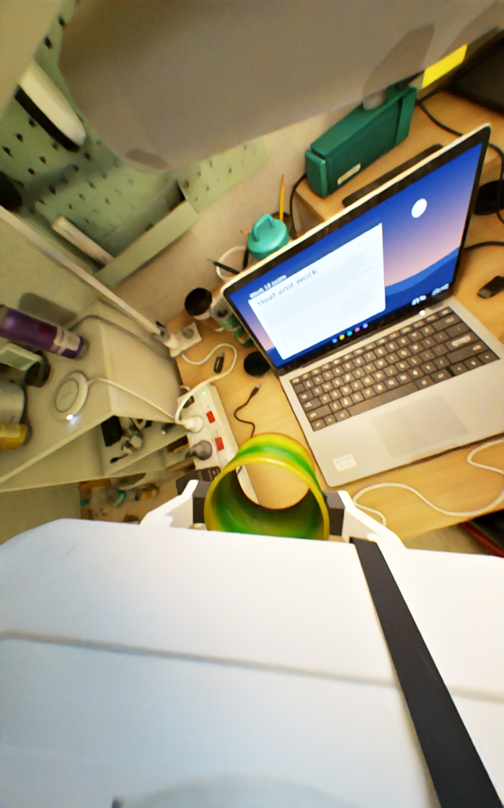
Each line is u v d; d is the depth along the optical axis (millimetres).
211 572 75
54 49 241
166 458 981
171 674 53
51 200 339
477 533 683
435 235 280
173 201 393
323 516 109
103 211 372
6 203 276
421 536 835
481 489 297
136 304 564
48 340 395
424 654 52
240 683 52
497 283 346
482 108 337
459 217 269
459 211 264
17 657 55
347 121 343
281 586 71
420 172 229
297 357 399
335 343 391
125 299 541
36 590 68
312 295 312
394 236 272
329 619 63
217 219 463
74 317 517
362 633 60
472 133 214
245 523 153
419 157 344
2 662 54
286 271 280
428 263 307
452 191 247
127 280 503
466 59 372
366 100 325
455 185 243
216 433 421
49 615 62
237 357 504
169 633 59
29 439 447
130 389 447
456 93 355
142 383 489
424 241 283
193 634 59
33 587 69
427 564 80
